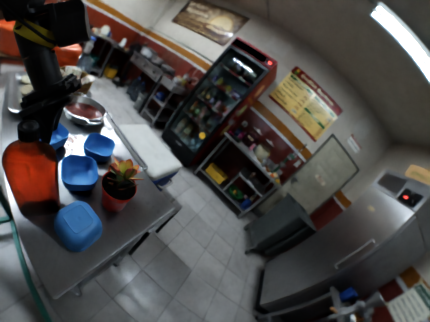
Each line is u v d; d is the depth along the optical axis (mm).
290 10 1308
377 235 648
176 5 2371
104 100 2061
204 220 1777
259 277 1545
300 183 2367
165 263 1047
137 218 357
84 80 518
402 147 1266
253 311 1084
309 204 2364
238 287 1262
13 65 774
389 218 631
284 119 2269
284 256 1453
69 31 103
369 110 1640
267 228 1769
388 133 1532
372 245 635
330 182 2153
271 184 2558
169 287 898
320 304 822
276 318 932
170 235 1303
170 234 1312
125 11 1949
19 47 66
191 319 766
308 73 1936
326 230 1216
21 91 233
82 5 91
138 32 2649
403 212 538
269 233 1672
